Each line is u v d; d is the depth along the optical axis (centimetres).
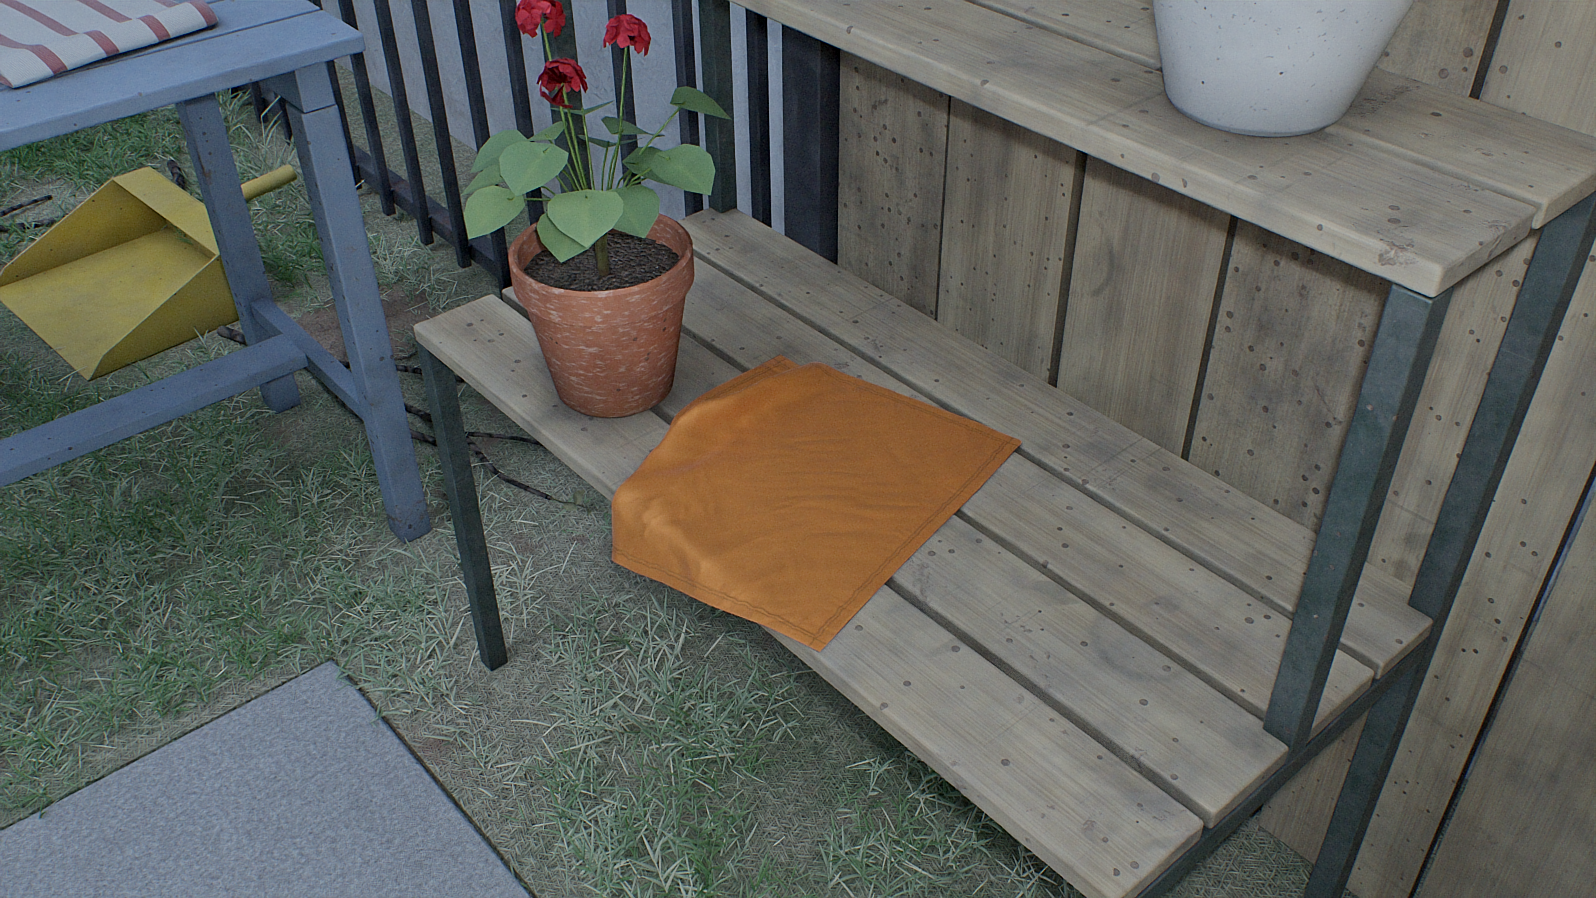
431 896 128.0
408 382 195.2
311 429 186.7
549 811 136.7
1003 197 122.6
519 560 165.4
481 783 138.9
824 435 112.8
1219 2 72.5
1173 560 101.0
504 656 152.0
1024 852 131.9
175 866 130.9
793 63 134.3
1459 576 94.7
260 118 257.3
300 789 137.8
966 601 97.8
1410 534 104.8
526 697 148.9
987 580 99.4
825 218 142.1
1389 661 93.6
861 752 142.7
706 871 126.2
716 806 135.3
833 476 108.6
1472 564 101.8
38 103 120.3
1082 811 83.6
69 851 132.4
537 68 223.2
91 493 176.4
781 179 185.6
